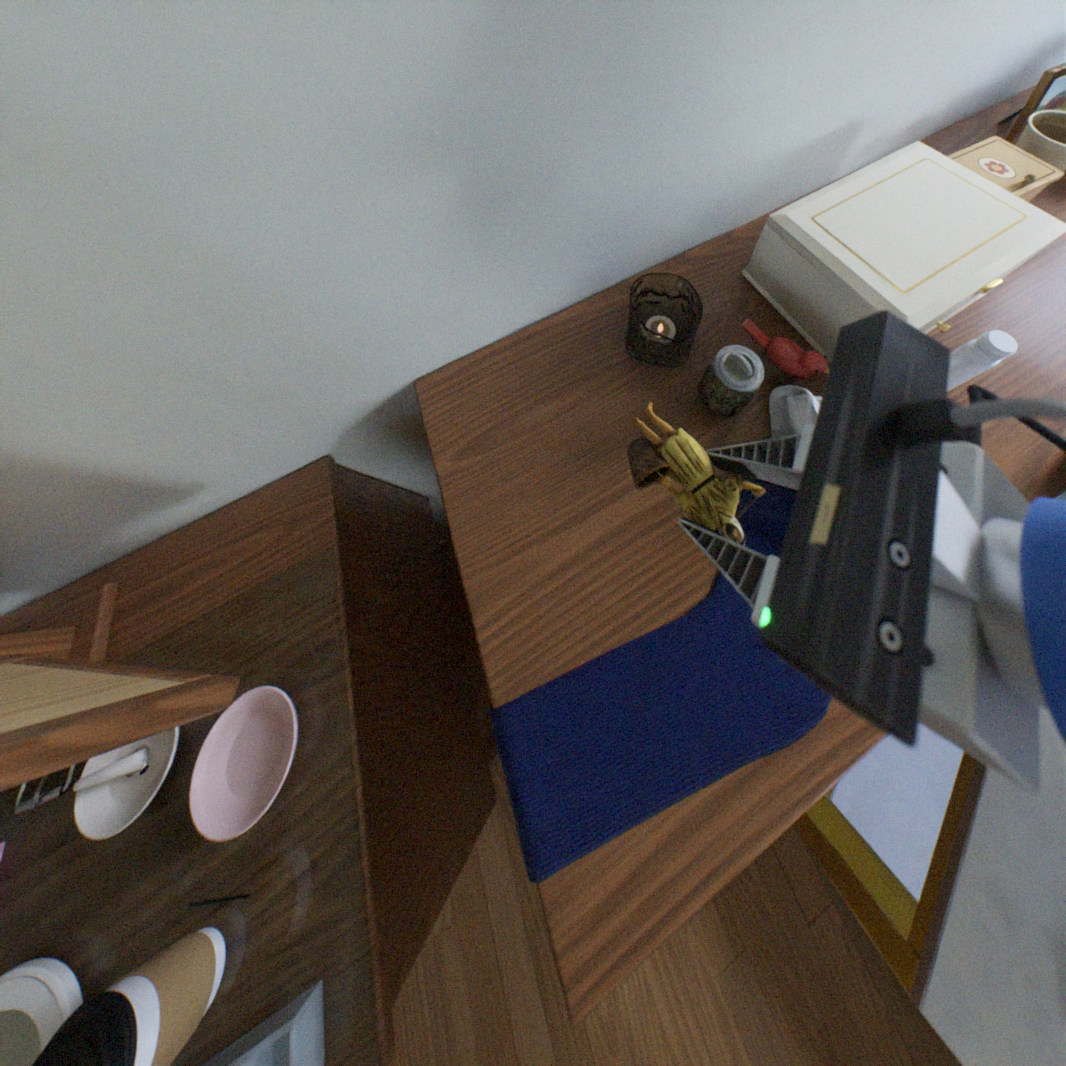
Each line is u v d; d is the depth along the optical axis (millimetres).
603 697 339
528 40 288
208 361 356
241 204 277
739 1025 666
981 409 118
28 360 284
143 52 204
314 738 397
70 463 365
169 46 207
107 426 355
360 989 315
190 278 297
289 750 383
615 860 292
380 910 342
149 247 269
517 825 304
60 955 333
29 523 394
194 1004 292
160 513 479
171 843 364
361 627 487
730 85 414
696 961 702
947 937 345
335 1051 300
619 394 494
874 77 527
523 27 280
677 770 313
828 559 120
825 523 128
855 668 106
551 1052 663
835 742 318
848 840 679
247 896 339
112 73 204
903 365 154
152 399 357
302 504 522
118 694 314
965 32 552
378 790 407
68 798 384
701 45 362
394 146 297
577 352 531
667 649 354
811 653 107
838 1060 643
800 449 236
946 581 141
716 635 357
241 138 250
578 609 377
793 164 589
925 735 677
